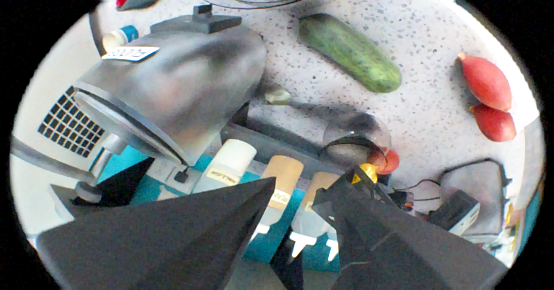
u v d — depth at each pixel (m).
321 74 0.197
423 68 0.111
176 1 0.069
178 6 0.082
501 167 0.108
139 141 0.102
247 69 0.155
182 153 0.141
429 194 0.424
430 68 0.104
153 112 0.083
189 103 0.108
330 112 0.273
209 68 0.107
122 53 0.063
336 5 0.076
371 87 0.144
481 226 0.102
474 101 0.094
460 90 0.100
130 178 0.380
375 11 0.065
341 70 0.177
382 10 0.059
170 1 0.065
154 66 0.074
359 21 0.090
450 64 0.078
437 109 0.156
